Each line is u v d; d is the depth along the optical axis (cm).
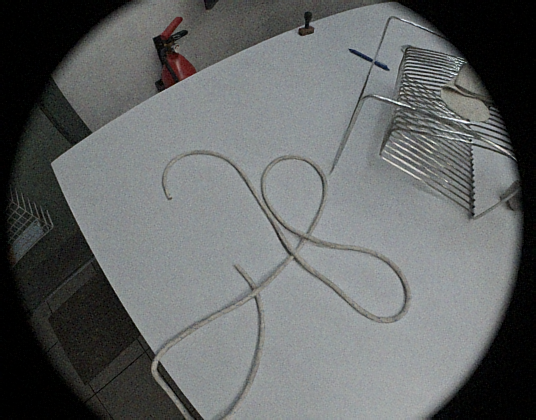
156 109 49.9
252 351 29.9
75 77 56.5
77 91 59.9
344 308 32.1
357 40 63.8
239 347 30.1
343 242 36.4
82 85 59.9
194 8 66.5
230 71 55.7
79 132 67.9
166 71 69.0
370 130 46.8
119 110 74.7
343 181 41.3
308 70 55.8
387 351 29.5
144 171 42.5
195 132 46.5
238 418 26.4
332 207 39.0
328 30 66.2
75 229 93.8
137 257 35.4
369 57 57.8
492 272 33.7
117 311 102.6
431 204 39.3
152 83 76.6
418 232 37.0
